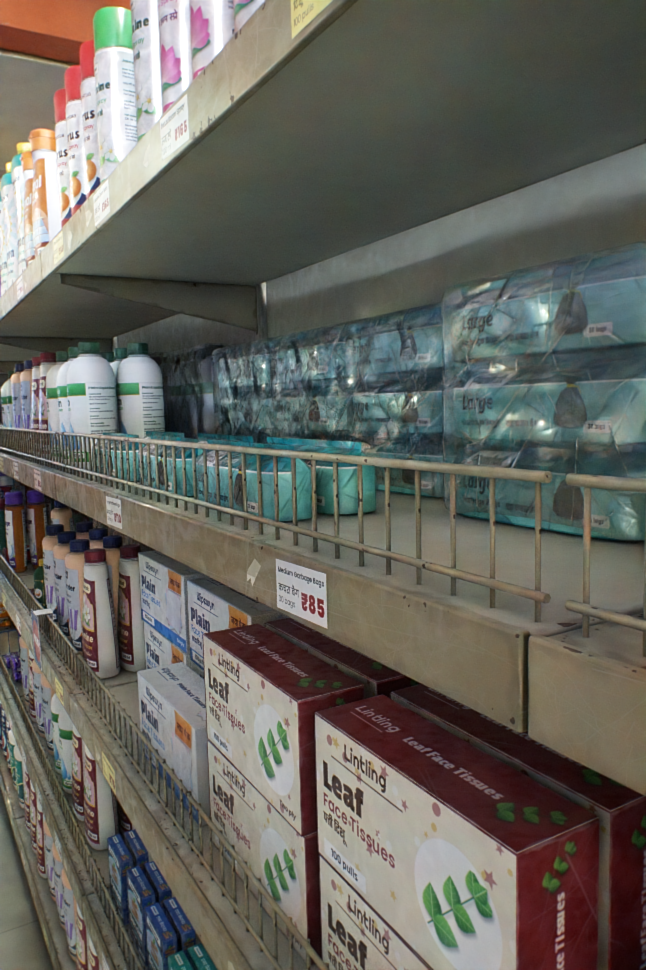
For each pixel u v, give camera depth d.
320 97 0.501
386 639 0.371
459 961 0.410
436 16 0.400
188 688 0.883
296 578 0.450
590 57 0.452
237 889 0.681
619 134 0.585
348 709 0.542
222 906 0.658
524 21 0.407
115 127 0.828
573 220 0.693
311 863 0.577
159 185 0.686
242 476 0.561
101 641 1.217
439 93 0.499
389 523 0.399
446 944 0.419
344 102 0.510
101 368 1.174
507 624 0.301
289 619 0.776
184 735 0.803
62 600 1.411
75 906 1.501
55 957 1.537
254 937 0.601
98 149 0.899
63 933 1.610
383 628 0.372
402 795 0.447
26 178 1.308
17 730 1.827
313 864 0.578
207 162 0.626
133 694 1.157
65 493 1.060
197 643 0.951
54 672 1.263
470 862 0.395
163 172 0.612
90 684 1.110
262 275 1.165
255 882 0.591
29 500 2.082
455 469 0.340
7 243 1.534
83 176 0.965
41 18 3.241
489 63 0.457
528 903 0.370
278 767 0.599
